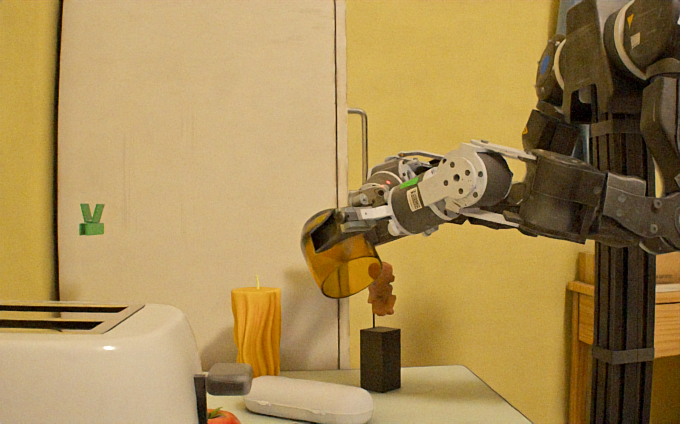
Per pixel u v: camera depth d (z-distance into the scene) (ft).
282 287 3.598
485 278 5.524
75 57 3.519
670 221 2.220
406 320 5.469
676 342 4.536
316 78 3.622
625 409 2.830
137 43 3.547
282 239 3.600
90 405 0.921
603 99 2.733
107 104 3.532
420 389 3.068
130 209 3.538
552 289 5.570
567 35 3.057
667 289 4.660
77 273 3.511
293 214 3.606
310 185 3.615
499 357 5.528
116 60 3.538
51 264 3.533
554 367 5.567
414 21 5.498
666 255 5.081
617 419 2.857
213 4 3.582
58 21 3.601
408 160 3.564
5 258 2.889
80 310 1.293
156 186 3.550
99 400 0.925
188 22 3.570
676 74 2.351
